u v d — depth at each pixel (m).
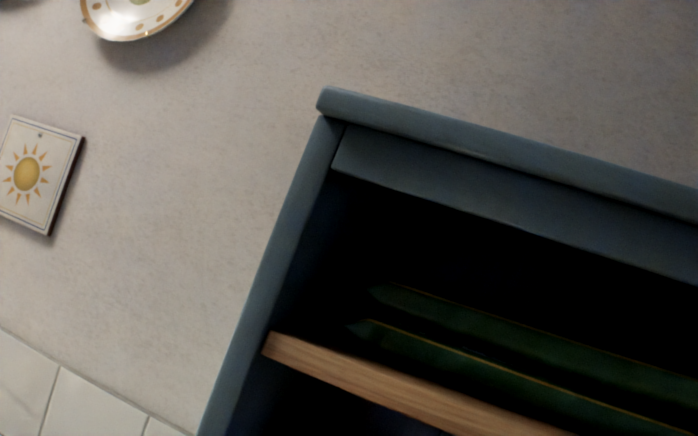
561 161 0.355
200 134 0.748
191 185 0.743
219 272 0.719
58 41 0.841
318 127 0.415
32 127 0.823
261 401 0.450
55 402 0.760
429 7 0.680
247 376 0.411
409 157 0.395
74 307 0.777
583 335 0.572
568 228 0.361
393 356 0.420
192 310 0.724
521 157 0.362
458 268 0.614
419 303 0.429
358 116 0.395
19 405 0.778
